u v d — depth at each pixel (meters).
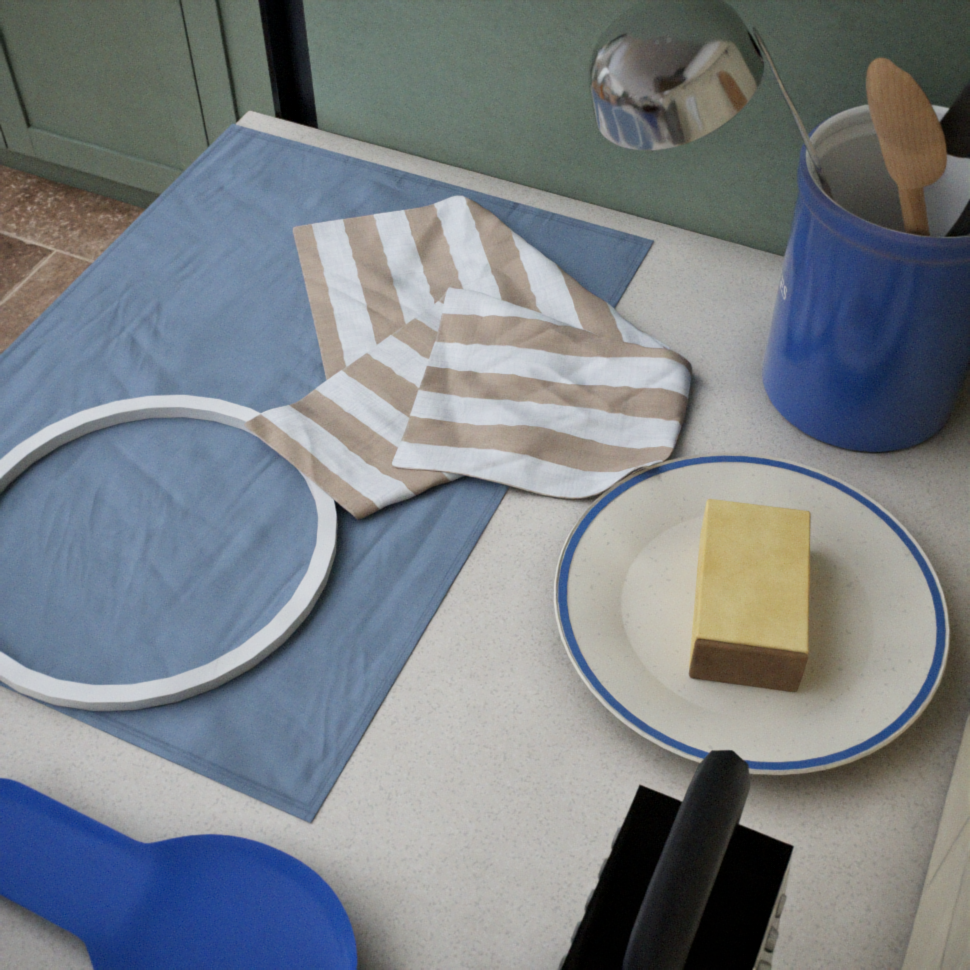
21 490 0.764
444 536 0.739
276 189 0.948
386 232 0.913
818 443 0.784
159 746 0.654
